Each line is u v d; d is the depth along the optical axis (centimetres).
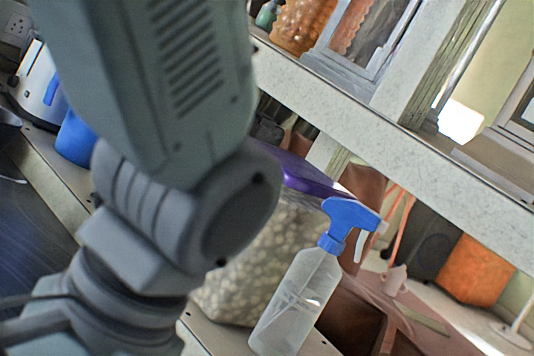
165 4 32.1
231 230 43.5
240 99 39.5
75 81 36.4
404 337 157.7
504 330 614.1
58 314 45.1
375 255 645.0
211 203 41.4
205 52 35.6
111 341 44.7
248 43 37.8
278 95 113.3
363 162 612.3
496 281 649.4
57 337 46.6
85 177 150.7
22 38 187.7
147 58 33.1
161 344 46.6
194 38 34.5
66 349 46.3
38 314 44.7
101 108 36.1
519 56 654.3
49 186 145.7
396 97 99.9
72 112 154.3
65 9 31.4
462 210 90.3
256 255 118.1
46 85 161.1
